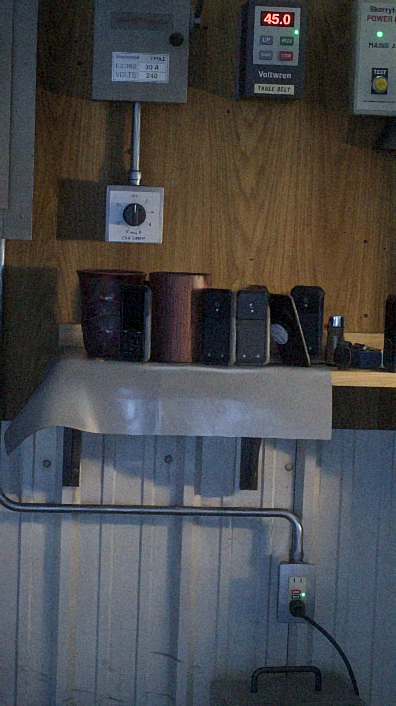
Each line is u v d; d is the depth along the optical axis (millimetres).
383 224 3051
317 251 3045
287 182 3028
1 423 3066
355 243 3050
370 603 3161
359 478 3134
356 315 3064
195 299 2798
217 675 3146
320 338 2976
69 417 2684
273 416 2746
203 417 2739
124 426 2731
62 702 3110
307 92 3014
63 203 2997
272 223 3033
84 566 3107
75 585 3105
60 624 3095
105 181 2999
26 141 2887
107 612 3116
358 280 3057
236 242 3031
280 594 3071
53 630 3107
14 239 2996
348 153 3032
